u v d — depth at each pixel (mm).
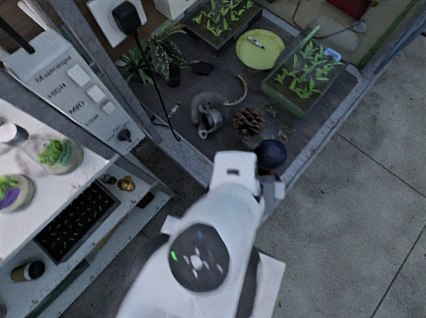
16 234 550
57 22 732
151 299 292
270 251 1505
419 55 1972
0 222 558
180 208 1582
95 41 371
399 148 1722
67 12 312
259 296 721
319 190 1625
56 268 908
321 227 1552
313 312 1405
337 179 1649
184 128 889
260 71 968
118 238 1335
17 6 630
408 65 1941
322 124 898
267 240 1525
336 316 1400
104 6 348
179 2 409
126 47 443
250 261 278
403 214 1581
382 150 1716
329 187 1632
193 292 232
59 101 371
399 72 1920
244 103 923
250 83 950
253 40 992
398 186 1637
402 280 1460
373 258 1497
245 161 353
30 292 883
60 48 322
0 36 644
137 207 1388
